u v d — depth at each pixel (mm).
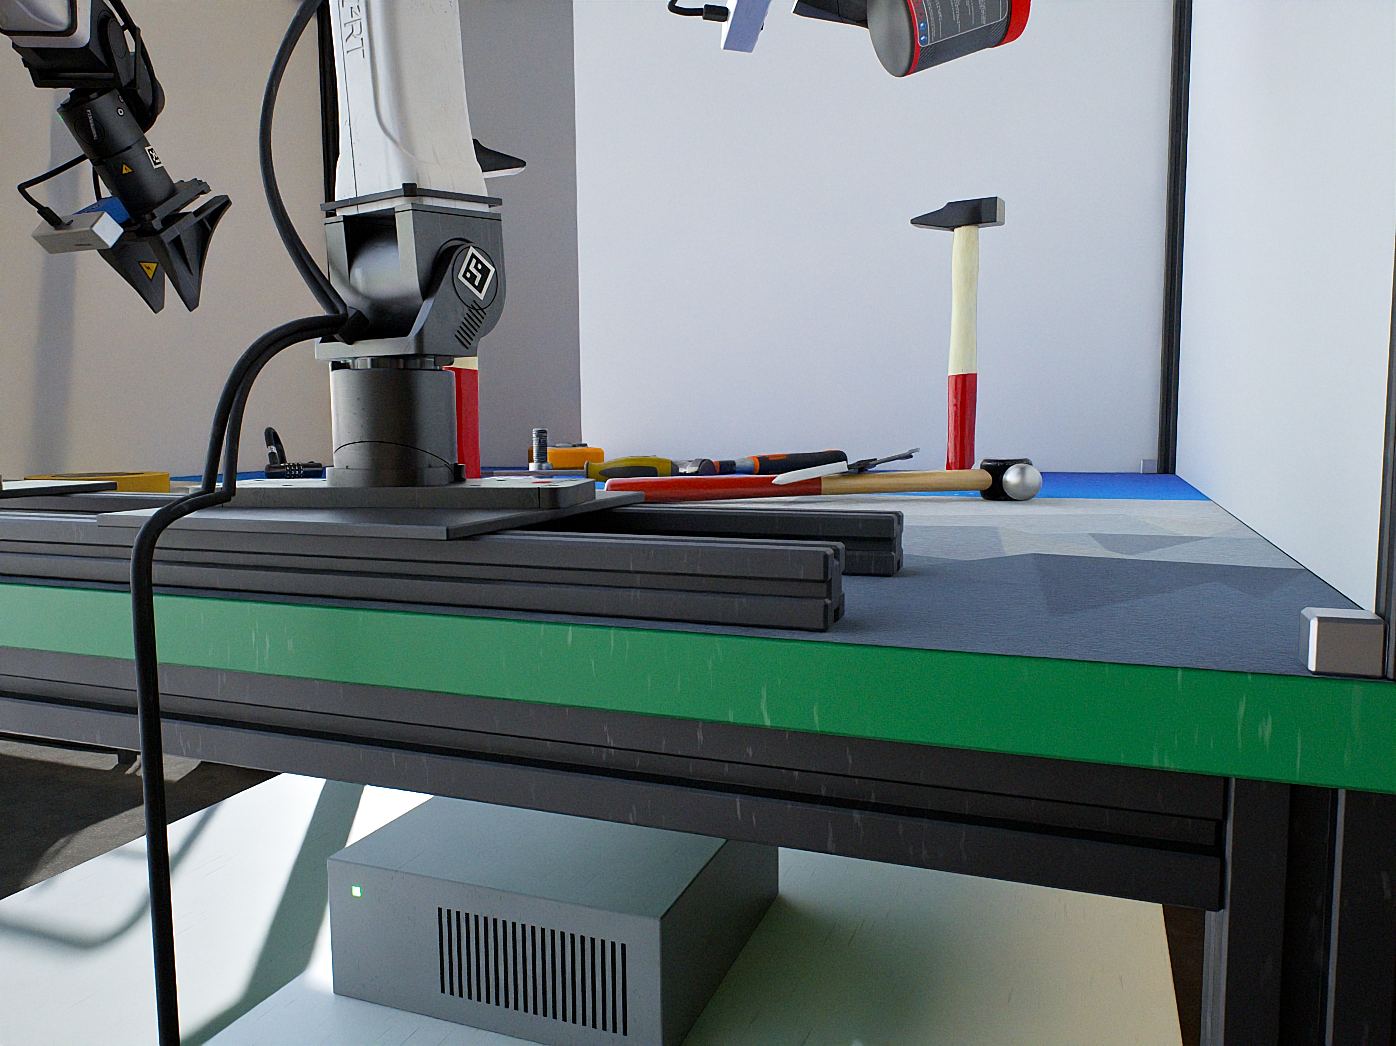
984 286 1378
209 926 1161
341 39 507
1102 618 397
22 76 1241
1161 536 655
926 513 821
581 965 911
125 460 1388
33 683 545
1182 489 1046
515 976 939
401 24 496
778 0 1443
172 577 489
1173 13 1261
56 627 504
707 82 1492
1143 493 1000
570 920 912
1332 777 308
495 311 545
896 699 354
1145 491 1025
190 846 1380
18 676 533
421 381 508
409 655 428
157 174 1009
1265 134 676
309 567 465
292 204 1664
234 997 1018
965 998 1003
